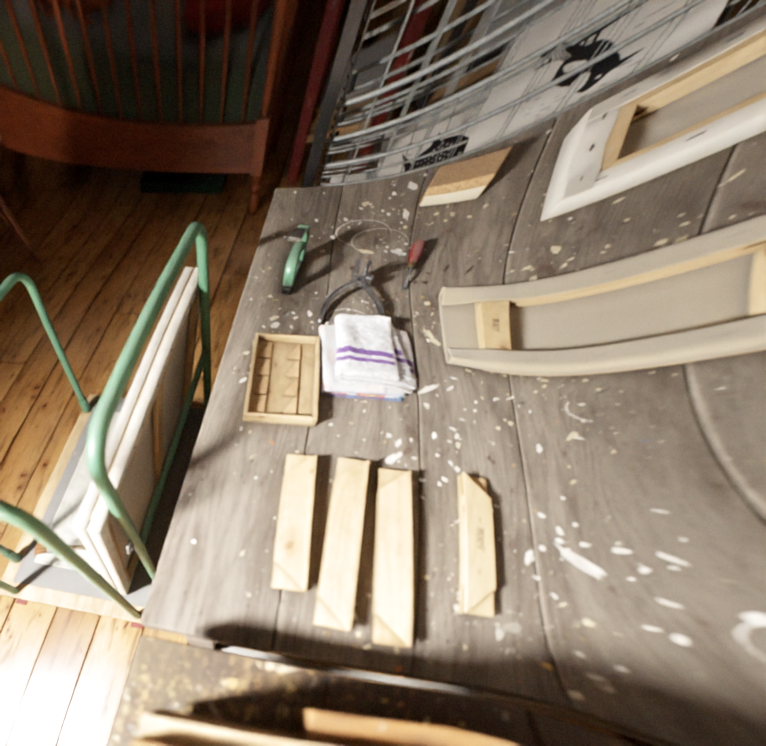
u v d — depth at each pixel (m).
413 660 0.530
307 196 1.074
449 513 0.620
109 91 2.293
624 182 0.894
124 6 2.334
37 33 2.251
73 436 1.519
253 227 2.417
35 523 0.507
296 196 1.079
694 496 0.609
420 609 0.558
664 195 0.878
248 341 0.813
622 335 0.754
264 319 0.841
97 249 2.401
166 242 2.384
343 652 0.541
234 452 0.696
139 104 2.245
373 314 0.834
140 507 1.157
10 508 0.482
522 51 1.306
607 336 0.757
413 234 0.961
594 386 0.712
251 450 0.695
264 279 0.906
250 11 2.146
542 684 0.503
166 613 0.579
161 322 0.894
